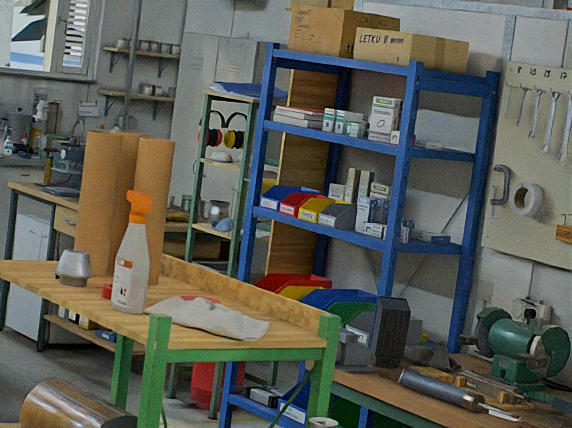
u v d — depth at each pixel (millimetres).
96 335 8323
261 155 6033
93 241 3841
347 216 5671
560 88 5228
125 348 4157
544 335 4946
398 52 5425
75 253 3674
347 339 4974
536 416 4697
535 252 5299
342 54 5686
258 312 3662
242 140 8086
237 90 7783
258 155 6028
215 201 8264
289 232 6241
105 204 3837
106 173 3825
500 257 5507
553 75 5257
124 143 3918
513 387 4776
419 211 5872
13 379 7998
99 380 8243
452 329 5630
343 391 5058
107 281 3818
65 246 8775
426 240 5592
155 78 11506
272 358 3358
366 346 5478
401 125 5340
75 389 3917
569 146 5186
